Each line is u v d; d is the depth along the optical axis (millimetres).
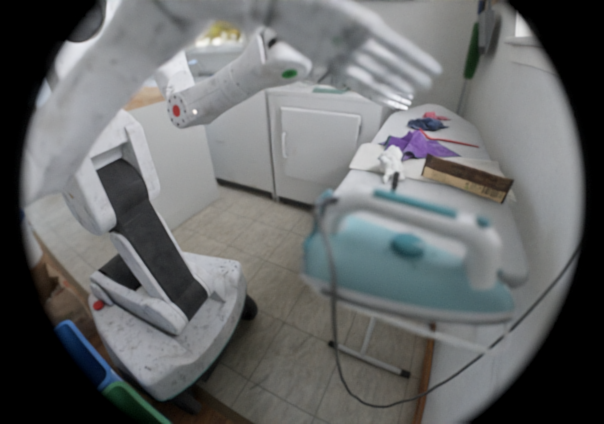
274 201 2098
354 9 206
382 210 286
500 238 400
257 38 426
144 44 249
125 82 262
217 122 1920
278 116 1621
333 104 1415
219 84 489
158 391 654
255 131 1794
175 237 1719
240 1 203
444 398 641
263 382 952
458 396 554
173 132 1598
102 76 242
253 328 1160
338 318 1202
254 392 918
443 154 702
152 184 648
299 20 224
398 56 228
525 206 536
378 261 299
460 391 557
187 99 540
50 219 1882
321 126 1485
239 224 1840
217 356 836
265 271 1461
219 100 513
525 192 552
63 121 242
